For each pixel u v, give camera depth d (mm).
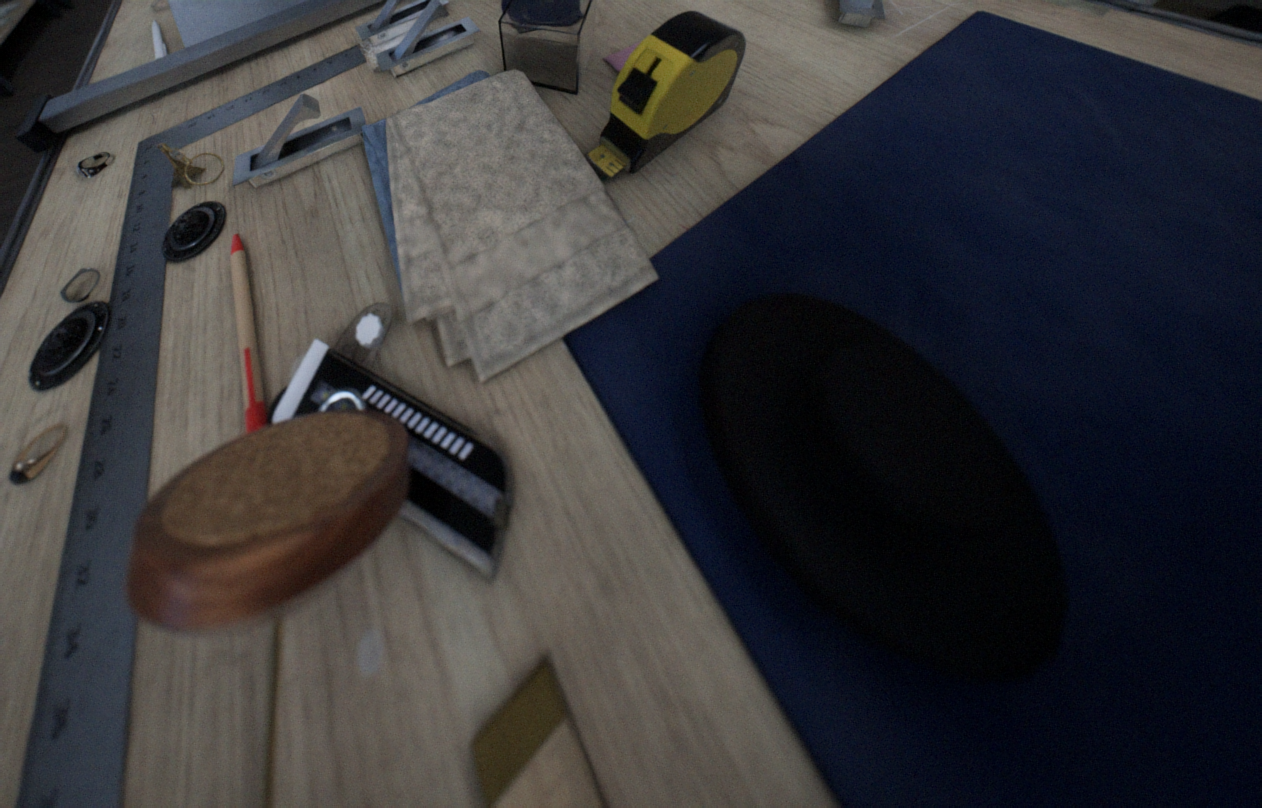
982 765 129
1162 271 215
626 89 279
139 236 331
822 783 133
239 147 395
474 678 157
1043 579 134
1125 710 132
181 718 160
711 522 173
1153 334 198
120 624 179
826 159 290
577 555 176
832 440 156
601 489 190
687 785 136
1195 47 324
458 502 183
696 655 154
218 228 325
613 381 214
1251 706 129
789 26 412
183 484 157
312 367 231
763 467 162
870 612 134
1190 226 229
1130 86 299
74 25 2573
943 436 137
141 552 127
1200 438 171
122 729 159
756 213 269
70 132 450
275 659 141
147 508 147
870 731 135
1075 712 133
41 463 223
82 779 152
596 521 183
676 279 246
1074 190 251
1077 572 152
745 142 318
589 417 209
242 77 482
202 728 157
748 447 167
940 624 131
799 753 137
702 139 326
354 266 288
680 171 307
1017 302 214
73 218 358
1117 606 146
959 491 128
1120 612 145
